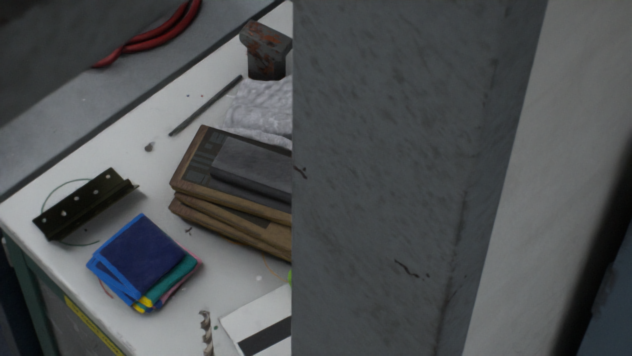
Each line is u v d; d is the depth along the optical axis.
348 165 0.654
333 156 0.661
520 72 0.533
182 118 1.697
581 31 0.587
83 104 1.811
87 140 1.791
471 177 0.572
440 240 0.627
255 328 1.509
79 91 1.825
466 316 0.710
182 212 1.568
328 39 0.593
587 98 0.658
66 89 1.827
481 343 0.814
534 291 0.833
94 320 1.537
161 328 1.512
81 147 1.669
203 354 1.431
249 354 1.489
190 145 1.591
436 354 0.713
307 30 0.603
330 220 0.710
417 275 0.669
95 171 1.645
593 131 0.704
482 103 0.529
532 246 0.759
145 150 1.666
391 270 0.689
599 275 0.956
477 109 0.534
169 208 1.571
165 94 1.721
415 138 0.587
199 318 1.520
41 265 1.576
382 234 0.671
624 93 0.703
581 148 0.707
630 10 0.621
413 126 0.582
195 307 1.529
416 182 0.611
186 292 1.541
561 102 0.630
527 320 0.870
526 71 0.538
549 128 0.641
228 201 1.537
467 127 0.548
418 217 0.630
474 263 0.657
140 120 1.695
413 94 0.566
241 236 1.548
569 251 0.837
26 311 2.015
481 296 0.743
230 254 1.573
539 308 0.875
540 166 0.670
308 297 0.803
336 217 0.702
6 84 0.289
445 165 0.581
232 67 1.750
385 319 0.733
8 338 2.074
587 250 0.875
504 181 0.640
